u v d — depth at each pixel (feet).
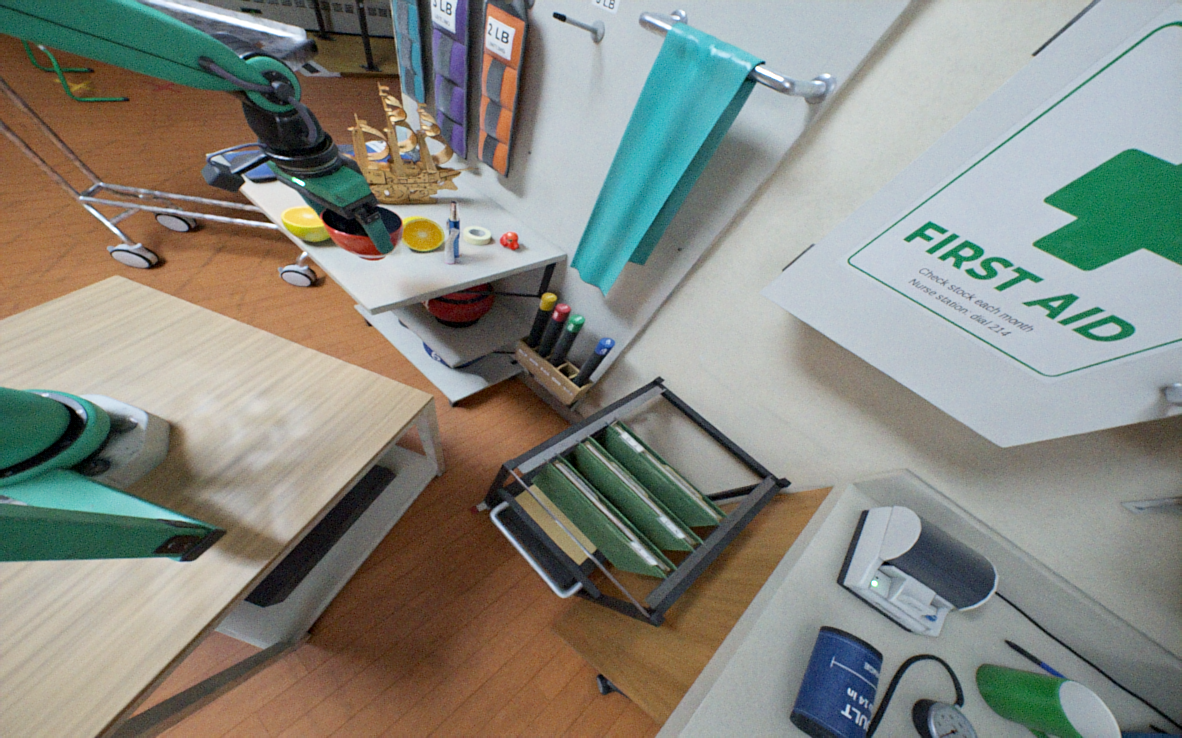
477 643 3.220
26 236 4.615
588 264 2.369
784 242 1.836
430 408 2.152
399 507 3.311
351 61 9.869
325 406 1.885
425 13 2.388
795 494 2.721
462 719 2.916
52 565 1.314
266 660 2.269
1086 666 1.967
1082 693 1.616
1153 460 1.426
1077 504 1.675
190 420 1.702
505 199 2.962
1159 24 0.737
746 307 2.186
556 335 3.292
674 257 2.238
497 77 2.112
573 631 2.992
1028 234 1.013
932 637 1.872
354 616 3.142
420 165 2.589
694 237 2.074
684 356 2.765
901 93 1.297
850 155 1.482
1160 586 1.652
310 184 1.366
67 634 1.224
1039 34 1.059
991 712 1.722
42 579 1.287
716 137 1.537
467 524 3.776
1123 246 0.922
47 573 1.299
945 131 1.282
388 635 3.118
